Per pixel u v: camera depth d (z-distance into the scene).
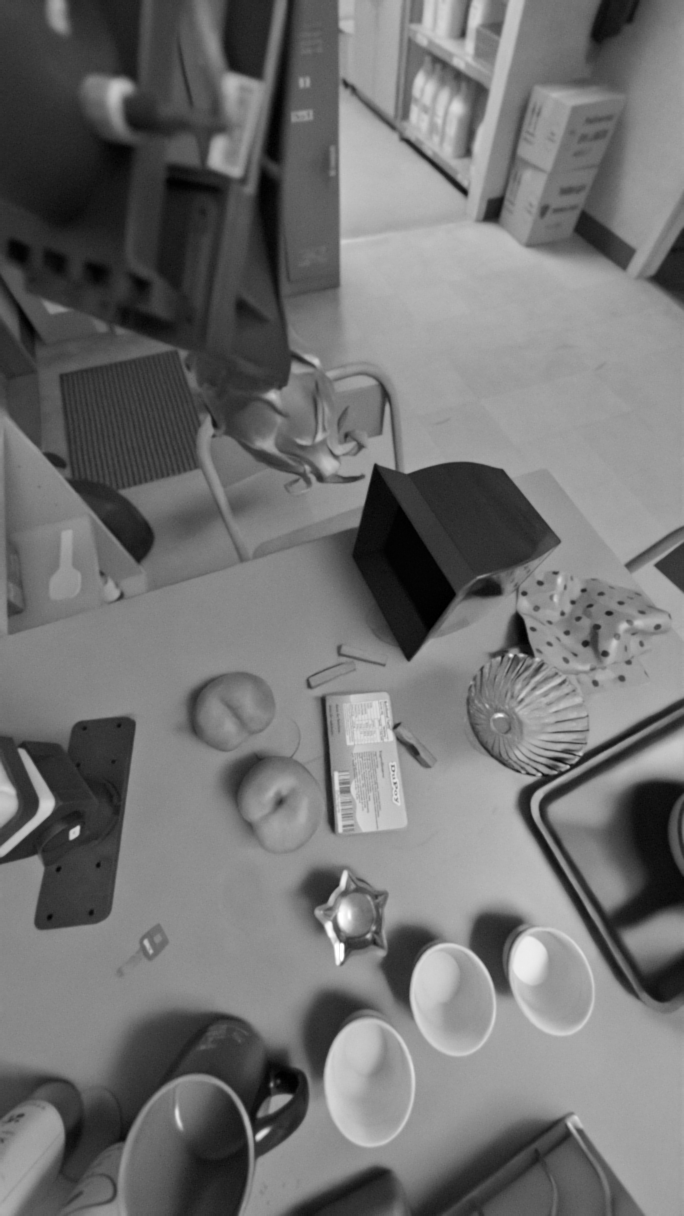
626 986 0.389
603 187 2.298
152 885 0.423
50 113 0.105
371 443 1.721
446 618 0.466
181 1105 0.348
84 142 0.113
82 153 0.114
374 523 0.538
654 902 0.416
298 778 0.406
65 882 0.414
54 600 0.940
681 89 1.857
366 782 0.450
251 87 0.120
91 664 0.527
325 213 1.927
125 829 0.445
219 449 0.733
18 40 0.094
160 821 0.448
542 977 0.386
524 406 1.827
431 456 1.690
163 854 0.435
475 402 1.837
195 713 0.440
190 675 0.521
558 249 2.436
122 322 0.146
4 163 0.109
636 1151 0.343
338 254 2.091
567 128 2.008
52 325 1.948
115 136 0.112
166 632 0.547
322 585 0.580
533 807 0.439
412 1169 0.337
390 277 2.290
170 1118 0.341
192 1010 0.380
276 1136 0.291
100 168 0.119
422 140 2.904
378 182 2.823
